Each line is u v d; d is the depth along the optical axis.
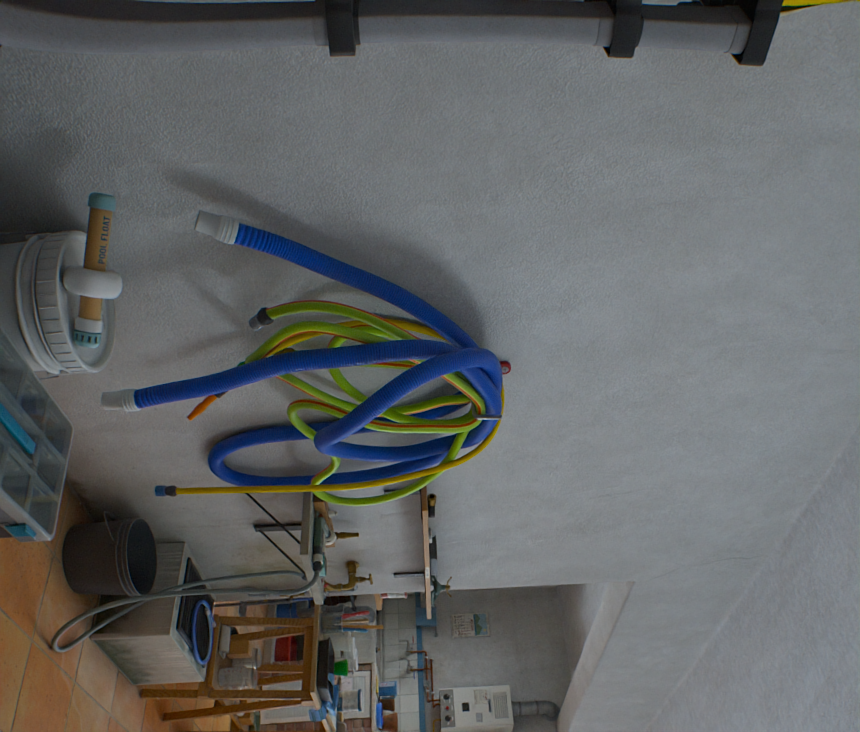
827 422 2.524
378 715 5.141
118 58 1.380
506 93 1.519
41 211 1.641
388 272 1.885
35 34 1.007
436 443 2.288
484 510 2.811
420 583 3.251
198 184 1.639
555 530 2.969
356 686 5.234
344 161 1.624
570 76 1.496
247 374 1.773
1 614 2.022
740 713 3.652
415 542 2.962
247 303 1.936
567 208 1.766
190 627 2.810
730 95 1.535
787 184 1.734
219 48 1.043
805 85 1.517
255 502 2.548
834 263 1.941
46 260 1.511
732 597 3.594
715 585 3.478
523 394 2.298
